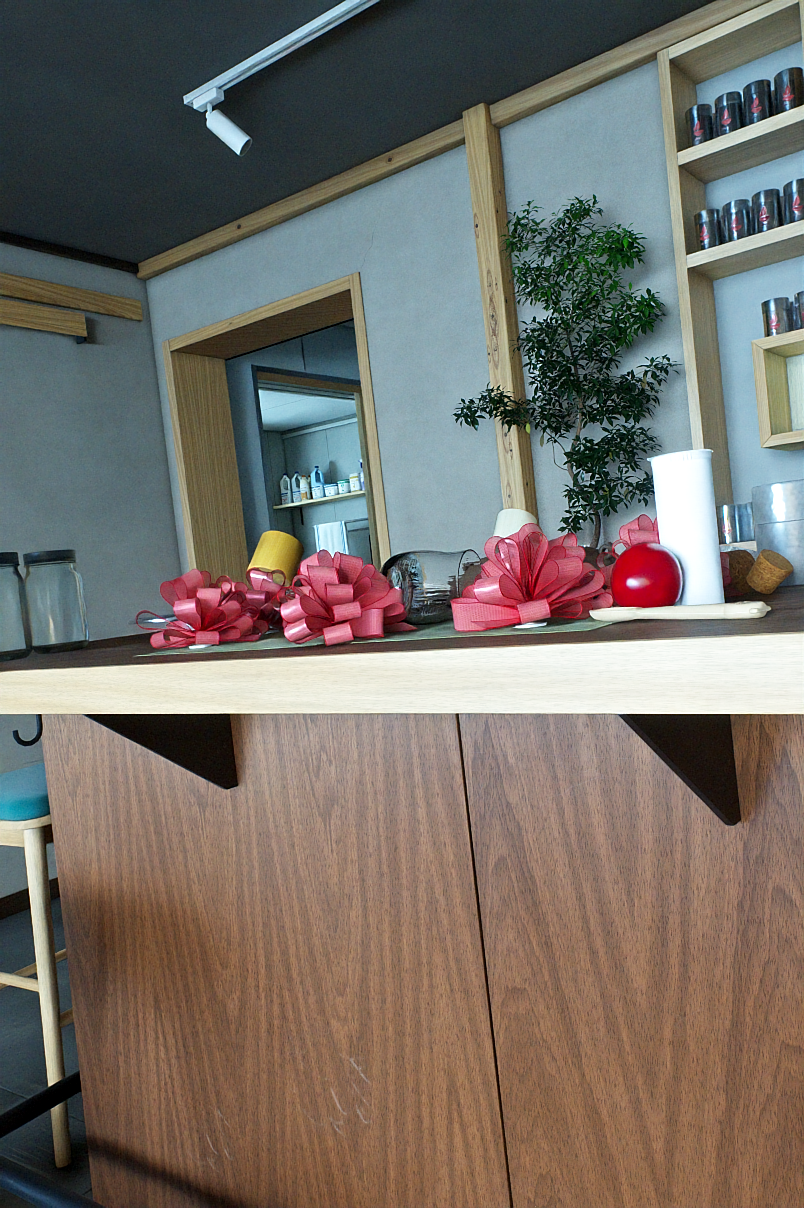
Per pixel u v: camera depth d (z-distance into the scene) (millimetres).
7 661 1310
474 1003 1030
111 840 1391
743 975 852
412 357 3197
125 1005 1405
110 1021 1431
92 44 2369
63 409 3599
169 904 1325
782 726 812
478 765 998
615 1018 931
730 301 2733
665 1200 918
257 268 3575
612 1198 952
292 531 8494
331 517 8227
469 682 700
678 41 2555
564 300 2596
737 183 2695
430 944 1058
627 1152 937
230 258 3652
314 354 4747
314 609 923
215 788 1247
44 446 3525
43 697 1027
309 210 3395
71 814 1445
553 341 2667
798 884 816
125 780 1359
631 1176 937
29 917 3258
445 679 713
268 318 3578
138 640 1528
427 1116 1083
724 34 2490
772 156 2607
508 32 2514
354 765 1101
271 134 2920
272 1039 1225
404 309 3199
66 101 2616
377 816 1087
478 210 2911
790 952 826
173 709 902
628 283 2734
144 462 3877
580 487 2759
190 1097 1334
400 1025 1095
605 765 912
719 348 2762
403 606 916
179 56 2457
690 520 817
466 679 701
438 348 3133
